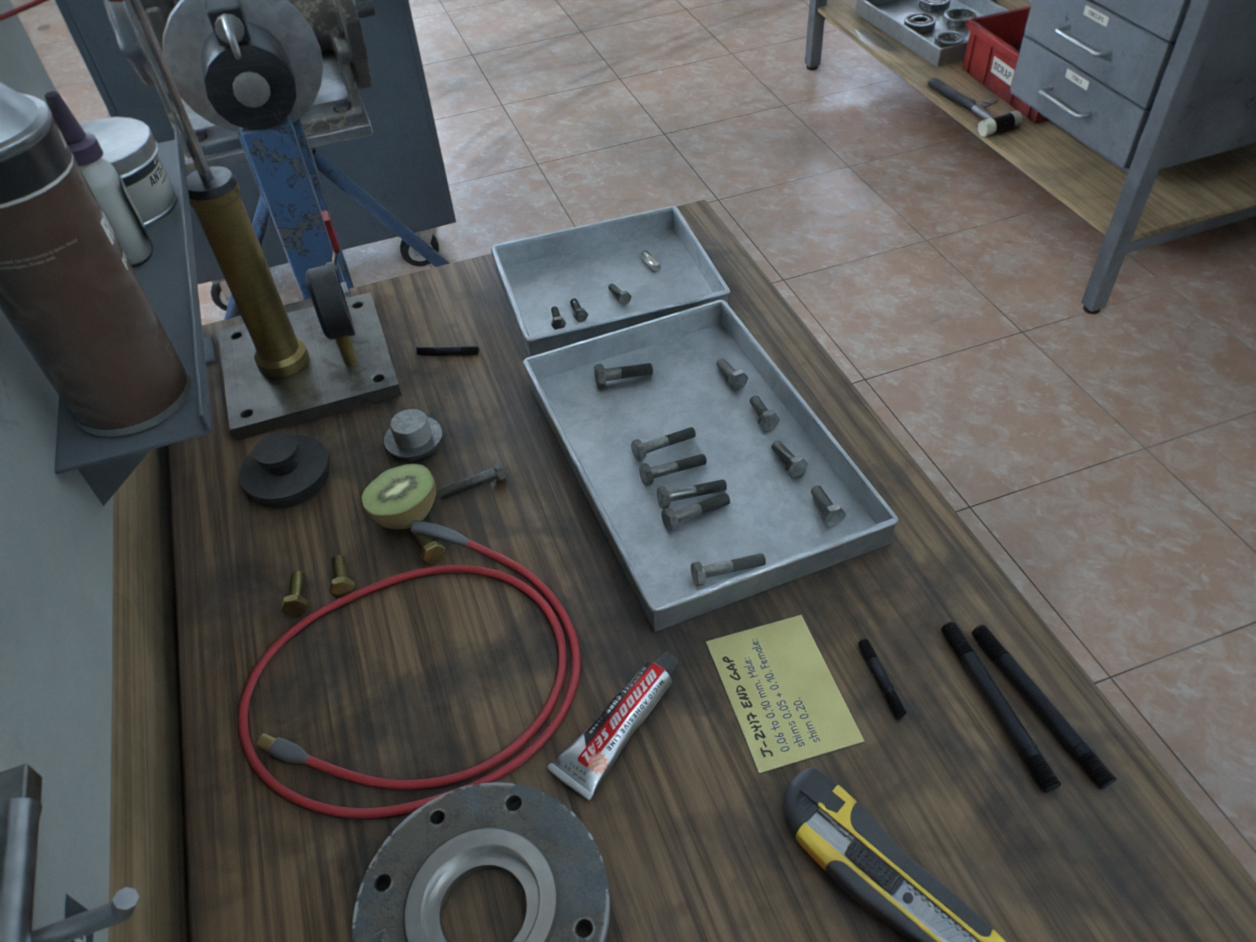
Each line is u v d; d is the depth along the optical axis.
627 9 3.541
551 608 0.728
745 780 0.627
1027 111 2.444
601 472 0.816
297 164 1.210
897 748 0.637
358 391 0.887
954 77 2.623
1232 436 1.950
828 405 0.860
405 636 0.718
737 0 3.538
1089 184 2.235
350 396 0.883
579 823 0.598
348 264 2.538
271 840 0.619
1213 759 1.499
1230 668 1.602
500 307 0.984
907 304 2.294
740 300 0.969
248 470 0.820
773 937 0.562
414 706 0.678
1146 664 1.615
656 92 3.093
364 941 0.559
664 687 0.660
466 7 3.635
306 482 0.807
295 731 0.670
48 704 0.446
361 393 0.885
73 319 0.494
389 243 2.594
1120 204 2.041
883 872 0.565
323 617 0.734
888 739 0.641
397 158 2.238
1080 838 0.591
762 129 2.895
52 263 0.472
